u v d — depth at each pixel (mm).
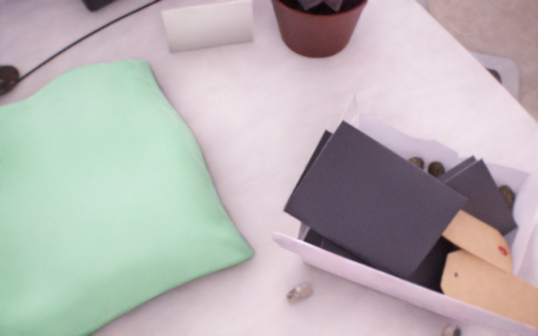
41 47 648
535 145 584
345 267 352
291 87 618
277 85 619
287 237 332
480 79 623
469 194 477
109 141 512
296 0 581
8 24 667
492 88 617
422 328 498
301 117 600
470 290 433
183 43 631
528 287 450
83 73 549
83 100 524
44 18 669
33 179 481
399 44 645
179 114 603
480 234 470
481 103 608
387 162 410
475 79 623
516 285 447
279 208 554
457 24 1840
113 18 666
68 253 458
